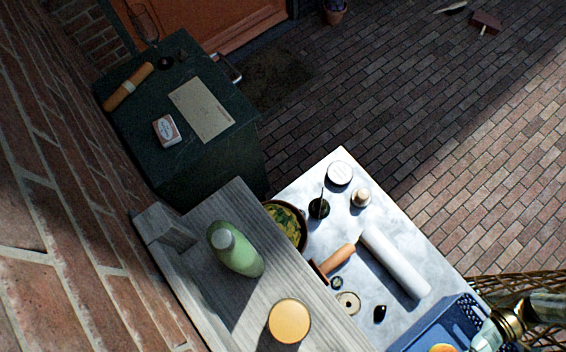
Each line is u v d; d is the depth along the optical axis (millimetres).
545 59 2216
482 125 2034
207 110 942
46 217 287
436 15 2390
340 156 1047
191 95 964
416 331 781
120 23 1560
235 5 2024
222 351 434
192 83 980
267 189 1529
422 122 2053
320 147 2015
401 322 862
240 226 640
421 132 2028
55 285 235
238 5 2040
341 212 981
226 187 671
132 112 953
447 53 2255
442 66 2214
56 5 1267
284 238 629
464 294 800
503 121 2040
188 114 940
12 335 169
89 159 531
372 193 999
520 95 2109
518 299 576
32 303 200
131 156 952
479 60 2226
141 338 302
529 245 1746
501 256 1733
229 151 1007
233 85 973
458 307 863
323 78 2196
